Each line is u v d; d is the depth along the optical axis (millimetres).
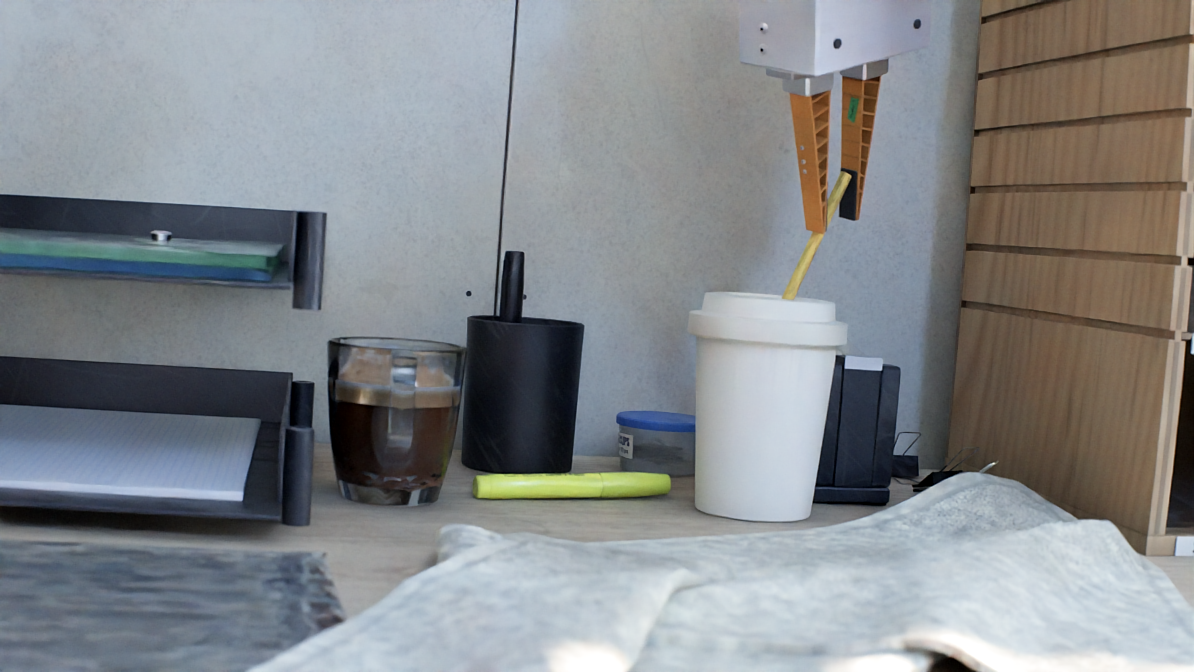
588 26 1094
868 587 631
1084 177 942
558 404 992
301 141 1066
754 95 1120
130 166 1046
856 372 952
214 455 862
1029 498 888
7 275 1037
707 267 1126
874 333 1155
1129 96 887
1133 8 883
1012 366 1033
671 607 581
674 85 1109
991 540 720
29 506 703
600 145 1104
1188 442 1171
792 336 862
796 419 877
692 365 1131
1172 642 626
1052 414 970
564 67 1094
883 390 957
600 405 1122
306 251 763
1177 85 832
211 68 1049
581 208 1106
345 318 1083
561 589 559
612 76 1100
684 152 1115
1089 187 943
